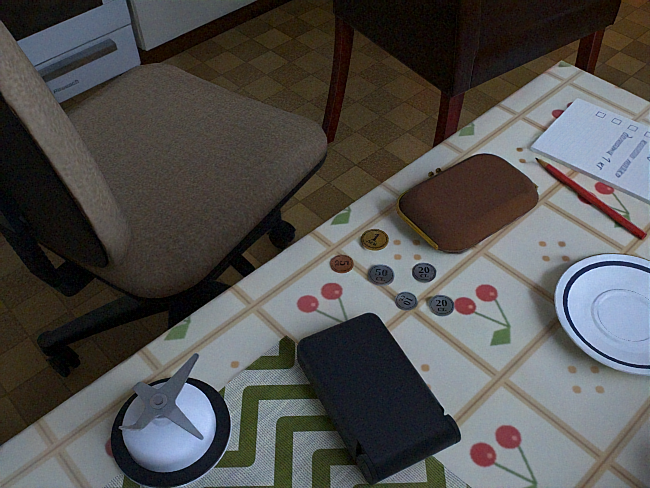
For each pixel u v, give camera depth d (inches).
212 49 86.34
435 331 20.67
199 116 46.23
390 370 18.73
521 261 22.47
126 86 48.52
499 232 23.38
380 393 18.22
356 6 59.19
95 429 18.74
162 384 18.62
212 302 21.67
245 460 17.92
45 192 29.45
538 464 17.71
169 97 47.74
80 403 19.30
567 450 17.94
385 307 21.34
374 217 24.04
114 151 43.91
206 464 17.65
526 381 19.41
